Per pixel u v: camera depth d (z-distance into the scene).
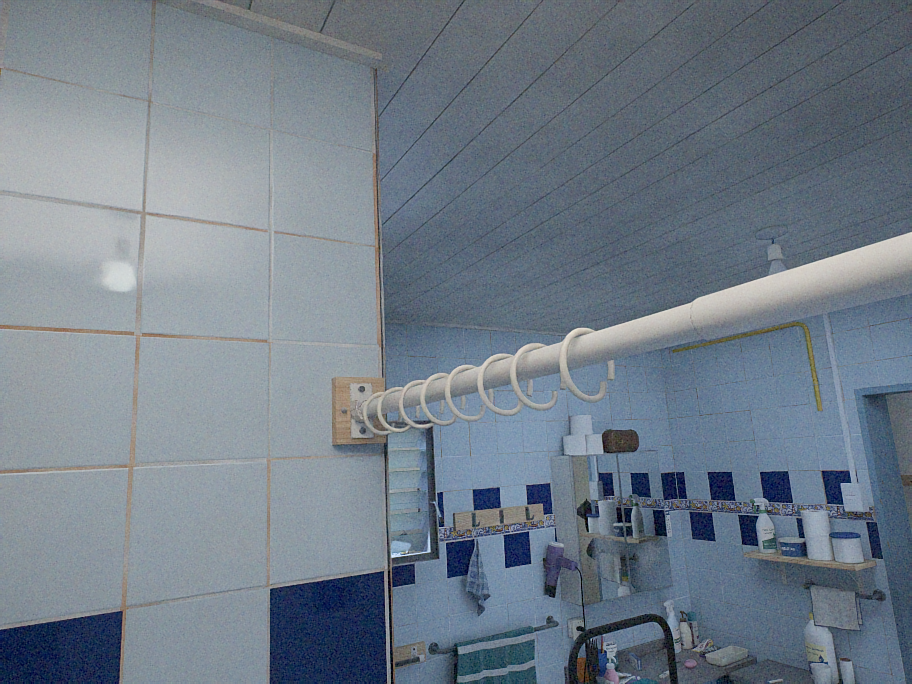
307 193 0.832
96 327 0.671
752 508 2.954
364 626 0.759
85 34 0.724
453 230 1.638
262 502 0.725
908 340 2.404
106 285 0.684
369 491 0.796
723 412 3.122
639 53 0.947
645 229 1.711
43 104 0.686
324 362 0.798
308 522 0.748
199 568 0.677
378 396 0.729
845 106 1.130
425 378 2.673
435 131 1.141
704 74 1.011
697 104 1.099
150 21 0.767
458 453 2.687
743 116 1.145
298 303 0.795
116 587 0.635
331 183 0.854
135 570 0.646
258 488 0.726
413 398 0.630
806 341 2.743
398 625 2.397
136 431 0.672
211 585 0.680
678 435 3.364
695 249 1.908
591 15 0.860
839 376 2.628
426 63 0.945
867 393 2.525
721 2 0.847
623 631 2.970
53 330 0.650
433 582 2.508
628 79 1.012
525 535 2.785
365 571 0.774
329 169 0.856
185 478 0.687
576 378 3.130
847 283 0.256
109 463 0.653
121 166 0.716
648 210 1.576
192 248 0.739
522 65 0.962
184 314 0.720
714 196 1.510
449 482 2.636
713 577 3.126
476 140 1.180
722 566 3.083
